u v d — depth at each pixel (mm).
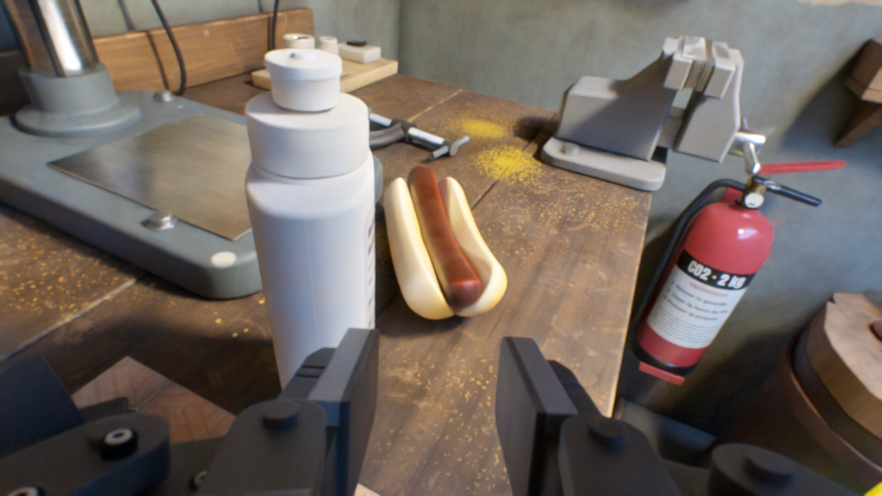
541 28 903
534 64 944
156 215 280
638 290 1112
